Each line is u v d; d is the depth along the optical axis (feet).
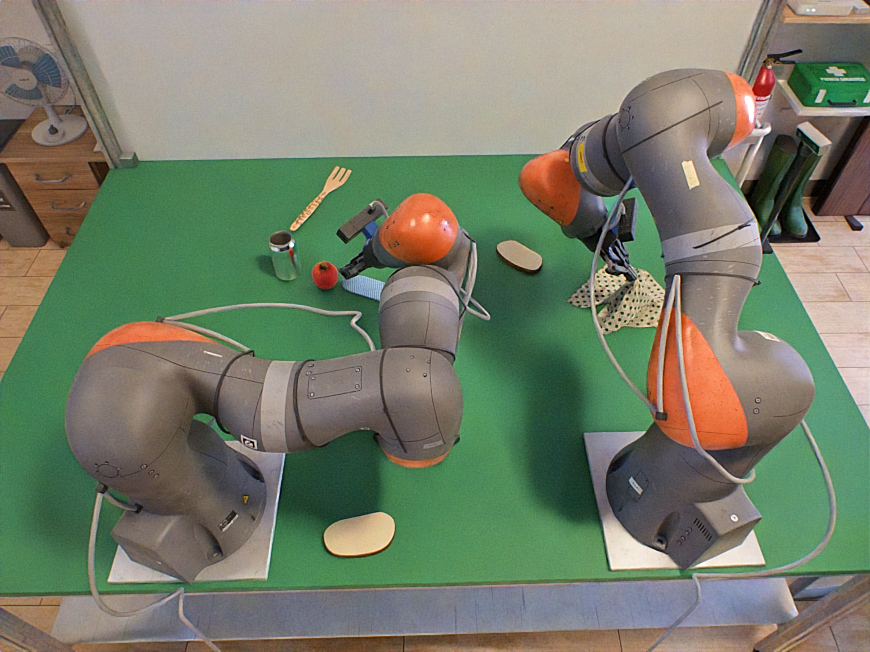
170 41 5.494
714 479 3.347
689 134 2.914
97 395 2.777
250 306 3.577
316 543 3.845
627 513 3.814
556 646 5.750
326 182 6.132
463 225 5.757
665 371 2.978
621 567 3.711
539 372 4.681
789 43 8.125
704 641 5.775
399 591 5.334
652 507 3.650
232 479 3.637
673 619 5.186
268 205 5.945
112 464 2.799
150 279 5.311
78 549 3.818
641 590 5.337
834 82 7.899
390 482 4.107
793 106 8.134
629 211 4.431
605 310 5.076
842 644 5.753
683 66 5.795
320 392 2.850
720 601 5.277
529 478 4.125
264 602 5.275
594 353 4.797
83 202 8.480
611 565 3.719
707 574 3.598
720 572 3.729
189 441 3.328
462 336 4.906
